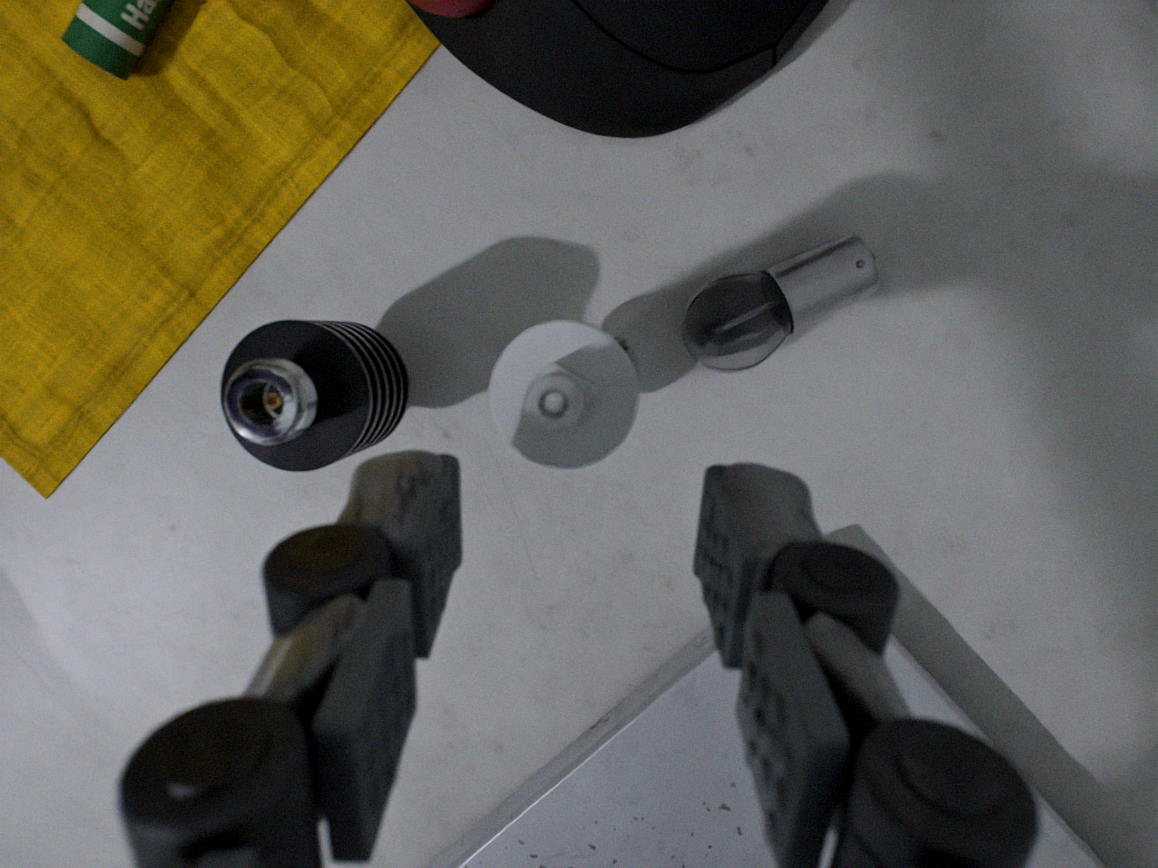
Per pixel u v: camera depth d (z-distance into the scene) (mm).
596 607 203
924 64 181
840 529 196
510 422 123
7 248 203
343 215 196
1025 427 189
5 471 211
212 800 55
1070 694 197
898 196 185
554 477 200
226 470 206
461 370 198
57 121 197
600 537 201
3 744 222
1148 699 195
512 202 192
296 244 198
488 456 201
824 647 73
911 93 182
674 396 195
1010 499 192
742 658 93
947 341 188
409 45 189
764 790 74
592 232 192
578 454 123
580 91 172
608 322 194
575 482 200
